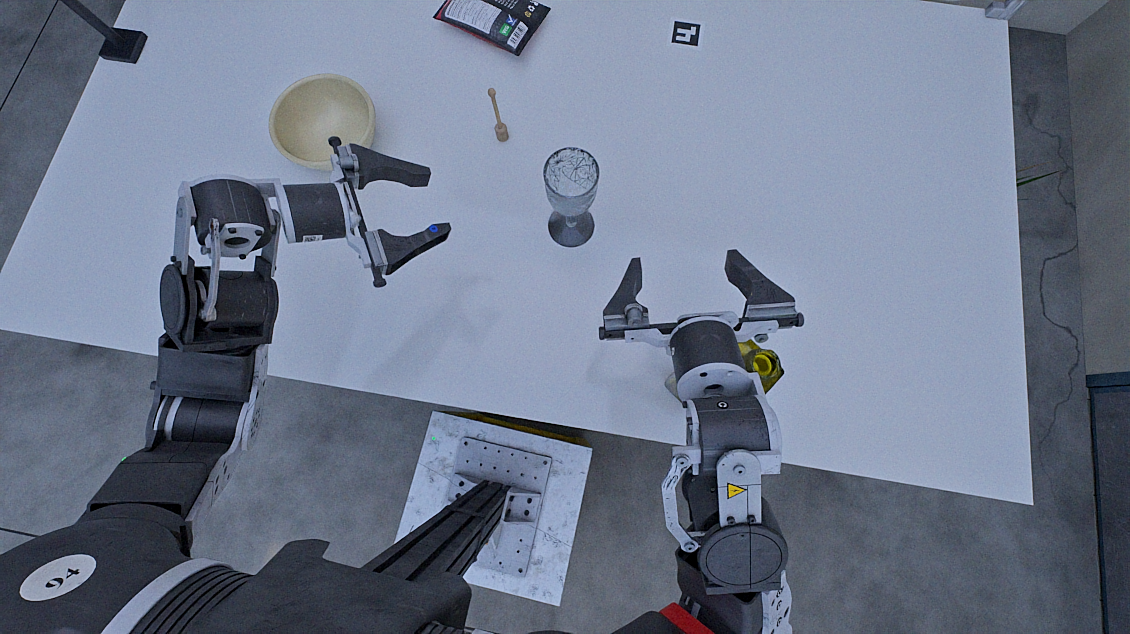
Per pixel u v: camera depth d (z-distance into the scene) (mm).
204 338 420
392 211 728
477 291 699
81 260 710
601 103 771
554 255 712
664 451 1430
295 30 804
